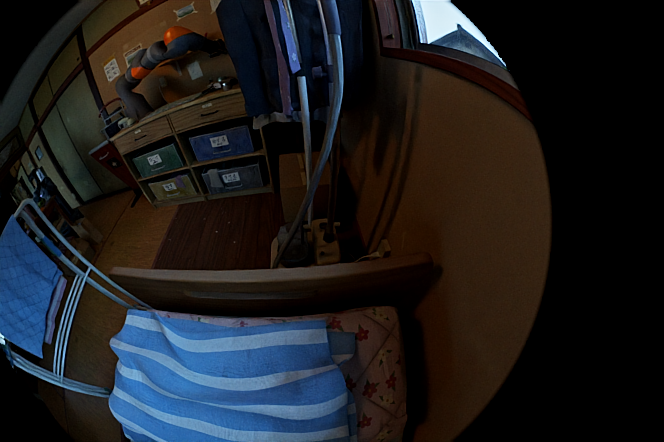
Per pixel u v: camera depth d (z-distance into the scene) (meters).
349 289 0.368
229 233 1.265
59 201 1.523
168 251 1.256
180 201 1.588
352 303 0.441
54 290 0.393
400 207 0.539
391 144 0.528
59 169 1.758
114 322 0.910
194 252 1.209
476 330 0.152
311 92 0.614
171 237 1.346
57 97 0.916
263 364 0.295
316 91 0.607
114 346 0.305
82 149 1.597
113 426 0.361
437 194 0.333
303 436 0.177
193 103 0.933
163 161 1.270
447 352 0.222
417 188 0.423
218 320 0.400
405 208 0.506
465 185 0.226
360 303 0.444
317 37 0.432
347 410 0.199
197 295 0.448
